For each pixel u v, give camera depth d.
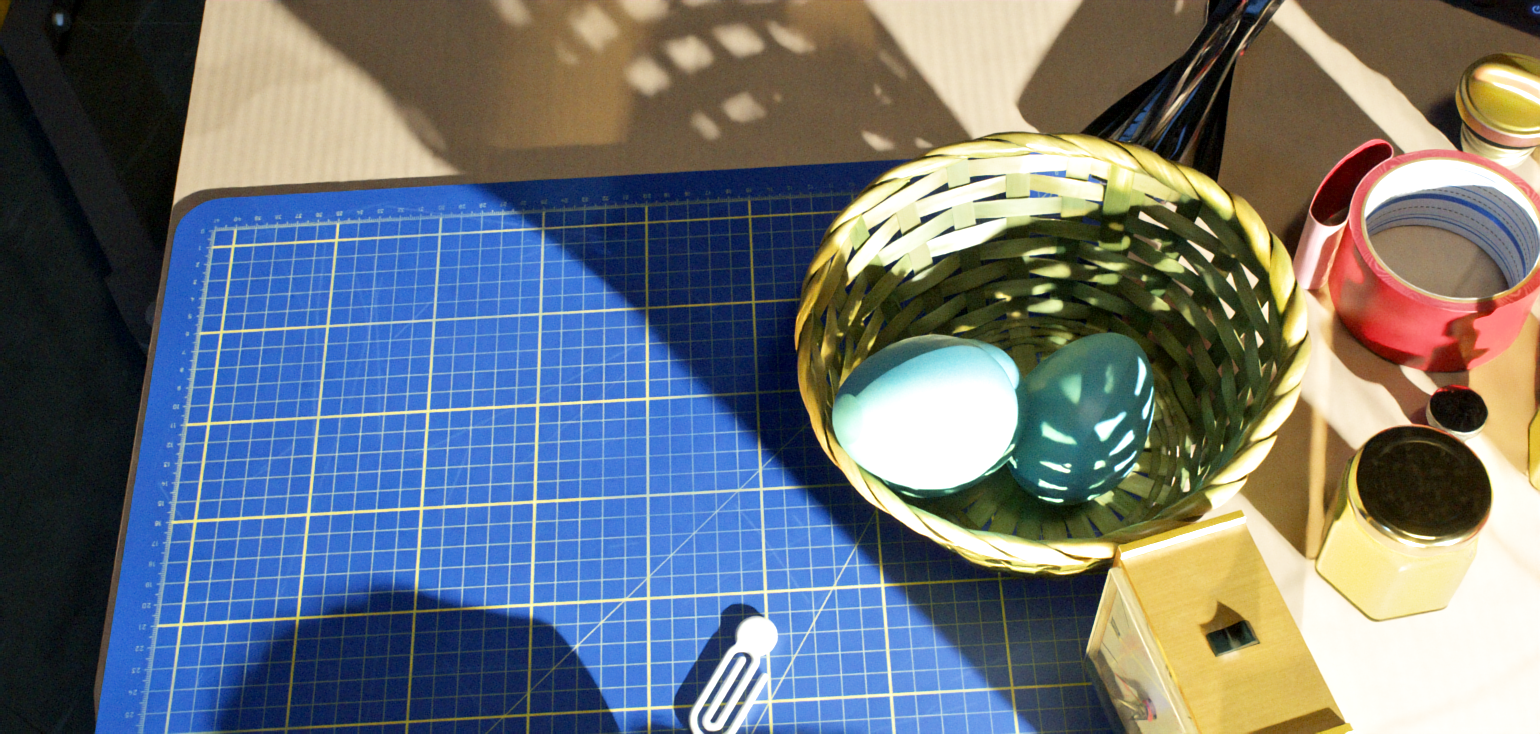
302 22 1.019
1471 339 0.855
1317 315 0.897
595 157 0.963
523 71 0.995
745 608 0.823
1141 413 0.807
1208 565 0.713
